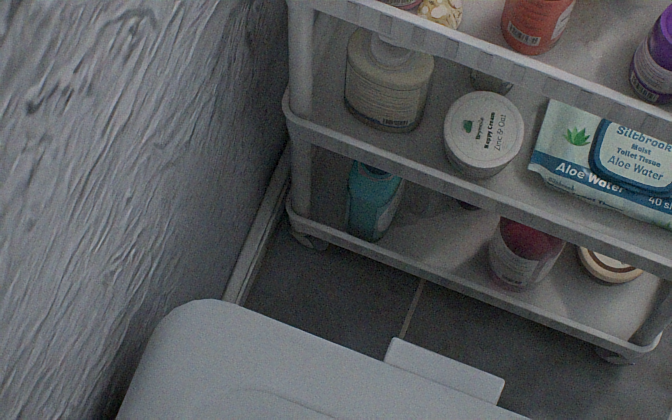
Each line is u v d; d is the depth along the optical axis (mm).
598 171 1465
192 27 1127
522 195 1493
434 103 1514
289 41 1305
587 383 1848
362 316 1863
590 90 1138
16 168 840
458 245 1805
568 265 1802
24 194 873
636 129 1179
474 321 1864
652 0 1210
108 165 1038
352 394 1252
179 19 1078
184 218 1376
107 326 1226
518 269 1694
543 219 1449
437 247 1804
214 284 1689
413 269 1774
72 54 863
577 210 1490
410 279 1875
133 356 1382
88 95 926
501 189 1494
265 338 1264
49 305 1021
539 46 1176
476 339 1859
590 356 1856
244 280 1784
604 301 1792
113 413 1388
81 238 1040
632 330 1784
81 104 919
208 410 1248
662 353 1858
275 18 1443
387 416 1248
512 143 1448
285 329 1273
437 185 1475
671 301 1557
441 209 1815
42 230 938
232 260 1753
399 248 1803
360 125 1507
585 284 1796
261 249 1801
